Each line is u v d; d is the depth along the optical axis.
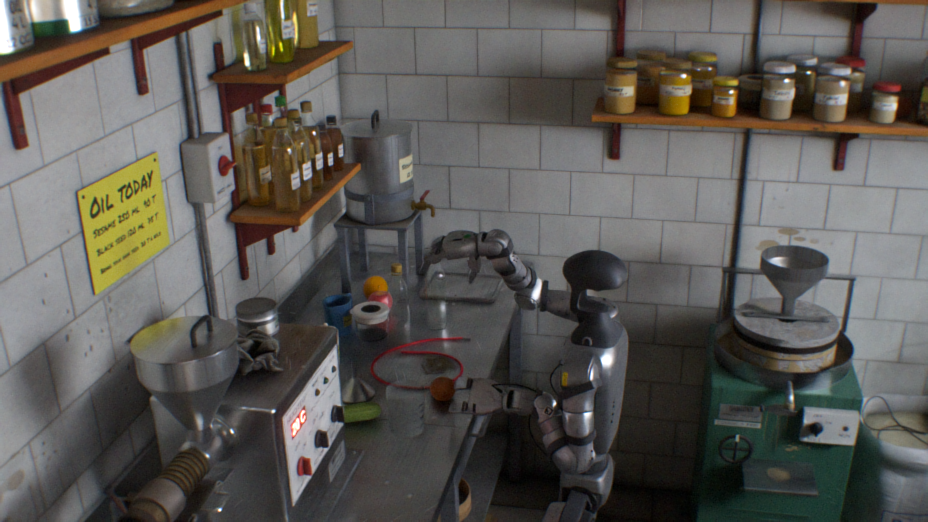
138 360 1.567
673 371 3.272
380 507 1.996
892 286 2.976
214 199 2.149
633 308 3.207
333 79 3.053
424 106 3.076
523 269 2.261
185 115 2.132
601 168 3.031
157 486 1.551
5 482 1.606
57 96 1.672
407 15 2.964
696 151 2.941
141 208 1.969
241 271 2.474
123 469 1.981
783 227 2.979
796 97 2.697
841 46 2.717
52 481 1.738
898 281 2.965
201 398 1.591
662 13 2.793
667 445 3.399
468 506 3.050
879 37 2.683
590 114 2.967
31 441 1.670
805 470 2.693
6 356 1.590
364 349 2.655
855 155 2.836
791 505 2.803
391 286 3.048
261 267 2.610
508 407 2.189
